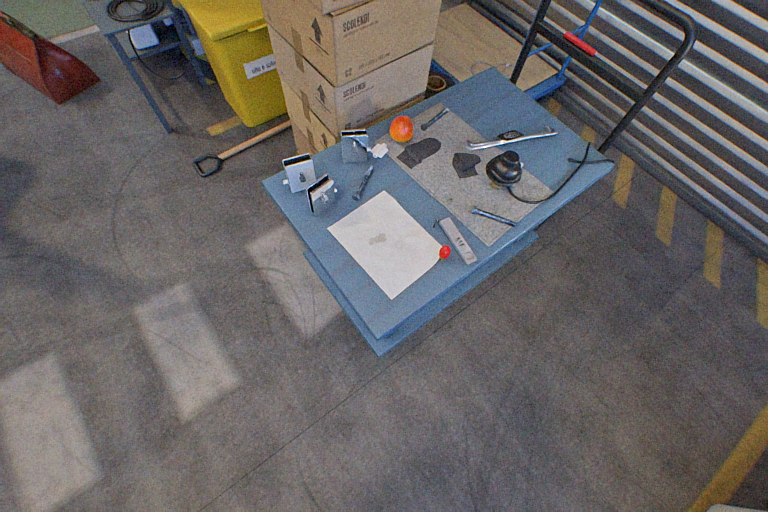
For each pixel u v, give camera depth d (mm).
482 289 1678
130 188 1820
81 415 1356
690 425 1460
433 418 1419
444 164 1168
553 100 2294
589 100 2144
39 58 1879
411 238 1041
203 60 2052
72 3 2461
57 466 1281
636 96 1100
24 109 2014
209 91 2159
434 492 1308
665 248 1837
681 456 1407
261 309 1577
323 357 1501
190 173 1882
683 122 1820
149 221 1741
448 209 1089
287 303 1596
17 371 1412
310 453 1341
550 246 1804
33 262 1616
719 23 1547
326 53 997
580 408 1466
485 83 1364
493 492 1318
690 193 1939
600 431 1431
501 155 1051
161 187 1833
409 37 1102
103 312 1533
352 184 1116
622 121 1174
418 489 1309
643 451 1407
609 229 1870
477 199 1112
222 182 1867
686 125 1817
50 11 2410
